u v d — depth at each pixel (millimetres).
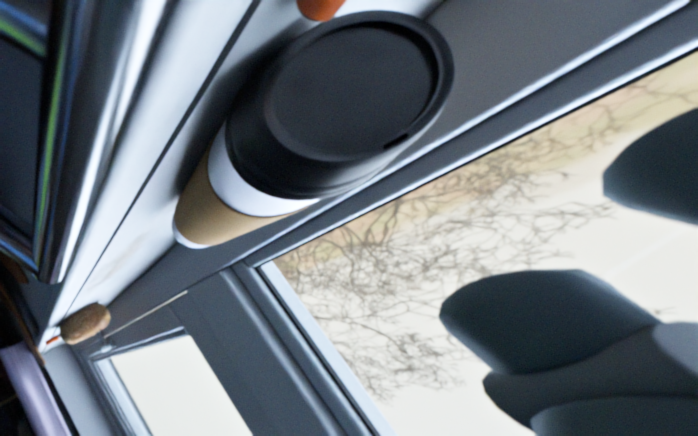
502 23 108
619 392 52
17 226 129
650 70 98
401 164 148
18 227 128
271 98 90
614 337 54
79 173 68
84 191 75
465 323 71
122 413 930
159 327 449
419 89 82
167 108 99
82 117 54
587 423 52
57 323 474
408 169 152
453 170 144
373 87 85
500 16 108
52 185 74
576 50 99
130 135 106
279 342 269
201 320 351
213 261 285
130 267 327
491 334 67
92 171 68
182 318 384
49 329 497
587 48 98
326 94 88
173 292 366
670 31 91
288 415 285
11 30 50
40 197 83
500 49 111
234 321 295
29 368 1001
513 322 64
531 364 62
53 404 990
